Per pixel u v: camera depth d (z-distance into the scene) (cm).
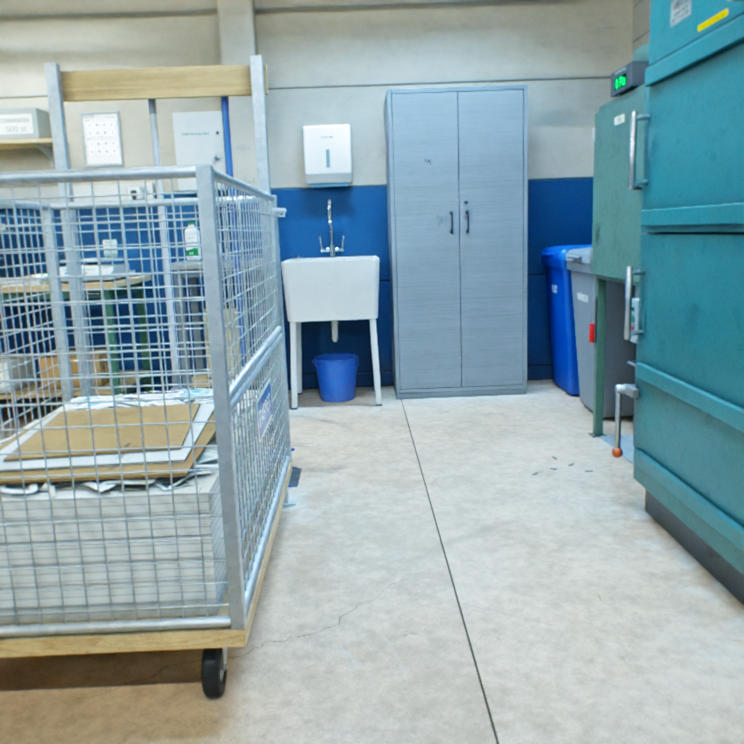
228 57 436.2
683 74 210.7
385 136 460.4
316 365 453.4
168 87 259.2
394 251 436.9
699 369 208.0
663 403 233.7
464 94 421.4
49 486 151.6
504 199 432.7
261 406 201.5
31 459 174.2
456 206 432.9
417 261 438.3
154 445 180.2
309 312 426.1
